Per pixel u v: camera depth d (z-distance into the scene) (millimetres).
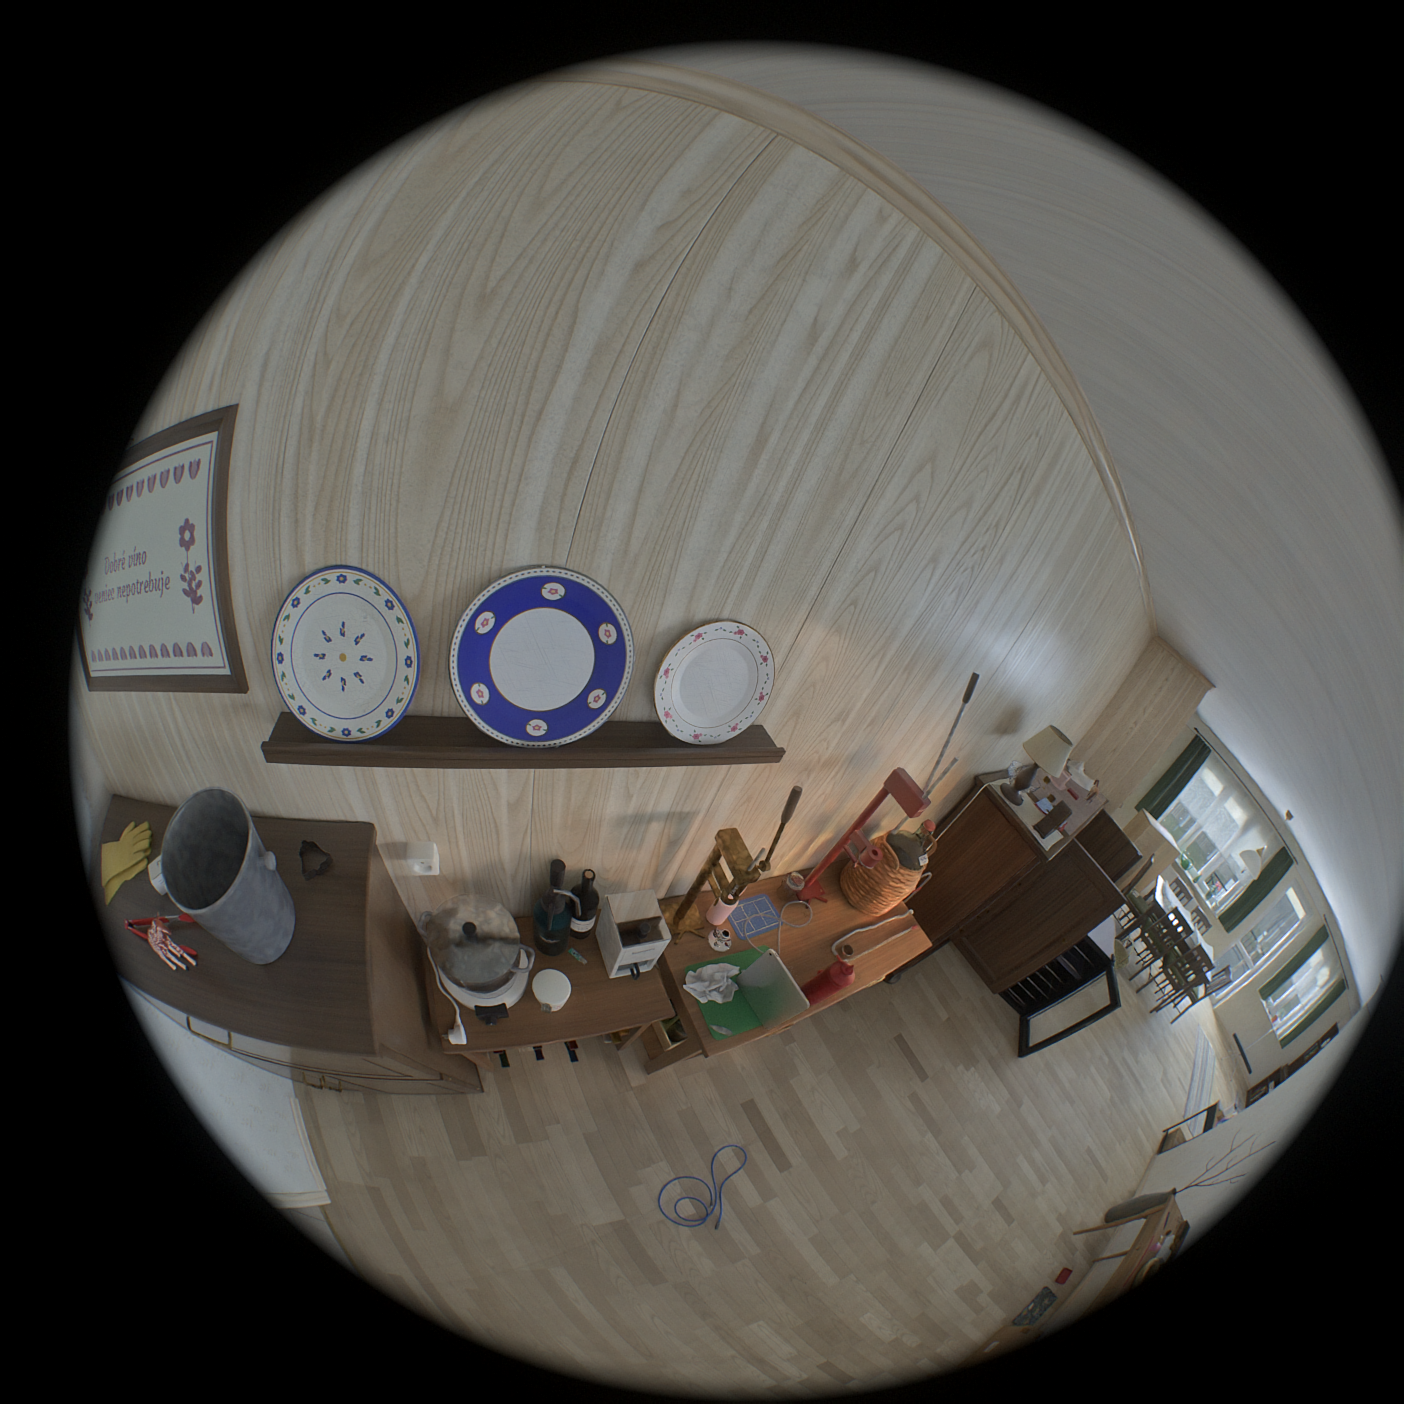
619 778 779
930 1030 1923
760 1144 1188
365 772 497
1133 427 497
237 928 189
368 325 154
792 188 206
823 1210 929
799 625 721
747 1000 1022
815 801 1188
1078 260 181
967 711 1268
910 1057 1745
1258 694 1035
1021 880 2044
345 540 303
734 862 886
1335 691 327
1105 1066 1794
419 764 451
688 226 230
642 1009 897
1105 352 346
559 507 426
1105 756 2555
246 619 253
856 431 508
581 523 452
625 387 360
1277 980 1568
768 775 991
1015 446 623
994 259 289
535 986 724
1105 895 1629
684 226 229
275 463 182
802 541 607
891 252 302
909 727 1148
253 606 254
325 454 224
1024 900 2027
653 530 501
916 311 383
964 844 1843
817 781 1114
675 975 1013
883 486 592
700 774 877
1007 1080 1679
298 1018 231
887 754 1196
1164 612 1556
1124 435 555
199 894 169
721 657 680
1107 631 1526
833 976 990
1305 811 1140
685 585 577
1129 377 359
